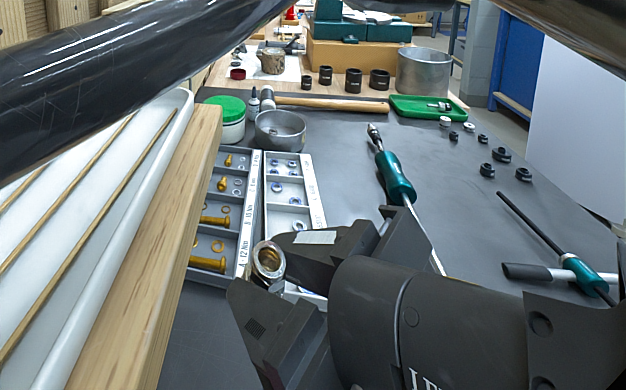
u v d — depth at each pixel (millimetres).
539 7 126
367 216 470
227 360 314
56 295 94
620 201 1472
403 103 789
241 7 107
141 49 72
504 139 2148
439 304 130
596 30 100
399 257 192
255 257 225
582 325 97
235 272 377
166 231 117
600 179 1521
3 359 79
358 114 748
